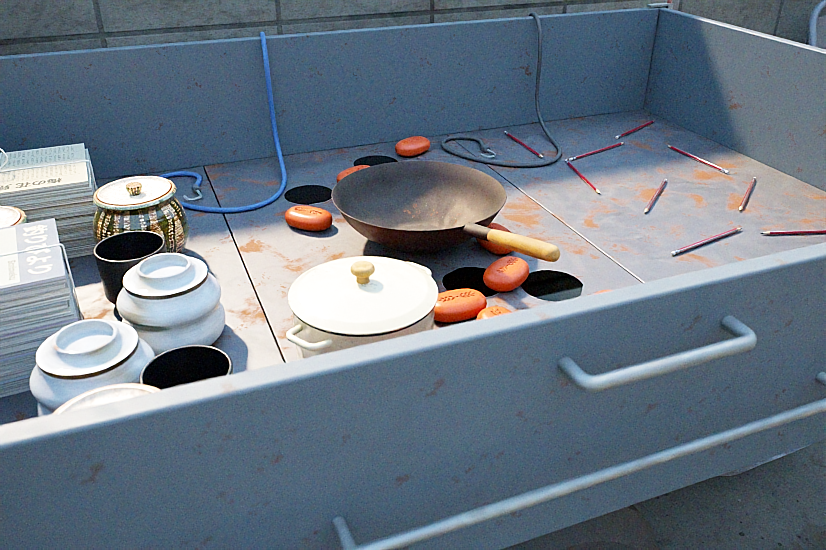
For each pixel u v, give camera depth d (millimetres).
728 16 2263
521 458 681
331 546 639
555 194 1488
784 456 1636
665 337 677
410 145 1650
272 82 1584
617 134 1811
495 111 1824
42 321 903
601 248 1284
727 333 709
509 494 699
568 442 696
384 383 575
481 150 1707
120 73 1462
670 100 1892
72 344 847
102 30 1637
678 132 1827
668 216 1400
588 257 1255
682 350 695
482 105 1802
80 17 1609
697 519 1479
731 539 1436
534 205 1441
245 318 1085
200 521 570
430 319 937
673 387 717
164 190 1190
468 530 701
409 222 1360
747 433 725
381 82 1676
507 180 1554
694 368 715
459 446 641
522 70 1798
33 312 891
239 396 529
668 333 676
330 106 1658
